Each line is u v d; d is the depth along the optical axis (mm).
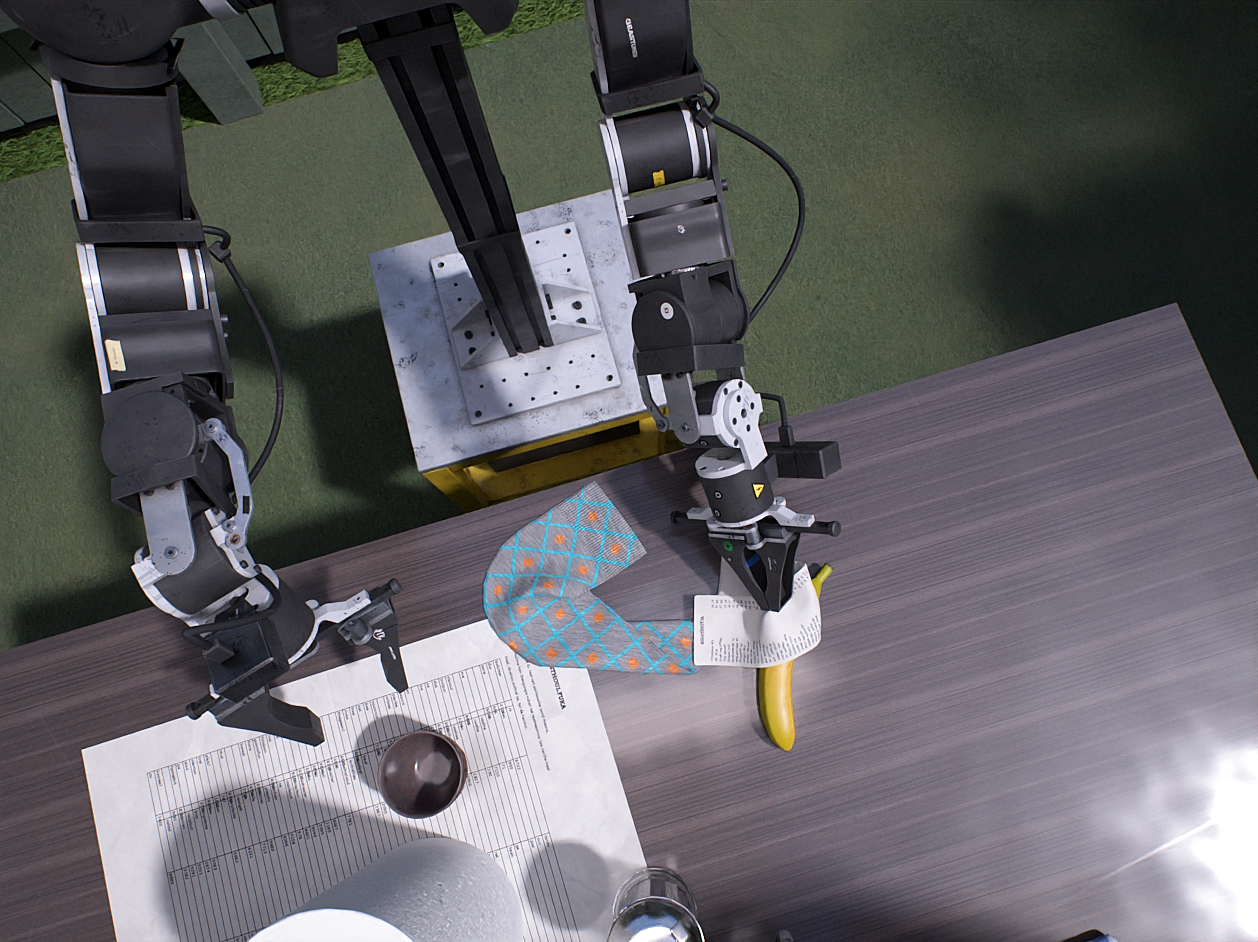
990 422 923
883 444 921
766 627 843
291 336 1724
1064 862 836
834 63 1815
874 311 1706
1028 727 861
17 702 889
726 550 830
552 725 872
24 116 1770
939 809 848
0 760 878
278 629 644
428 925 613
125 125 562
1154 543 894
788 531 779
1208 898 827
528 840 851
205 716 882
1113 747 855
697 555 902
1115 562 891
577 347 1194
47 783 873
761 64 1819
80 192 594
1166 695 864
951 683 871
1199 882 830
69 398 1709
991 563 894
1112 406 923
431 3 560
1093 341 938
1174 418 919
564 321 1141
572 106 1810
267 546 1642
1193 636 875
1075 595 885
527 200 1770
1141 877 832
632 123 684
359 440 1679
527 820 855
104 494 1669
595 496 915
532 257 1222
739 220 1750
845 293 1714
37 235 1780
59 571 1642
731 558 832
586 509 912
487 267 966
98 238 624
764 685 848
